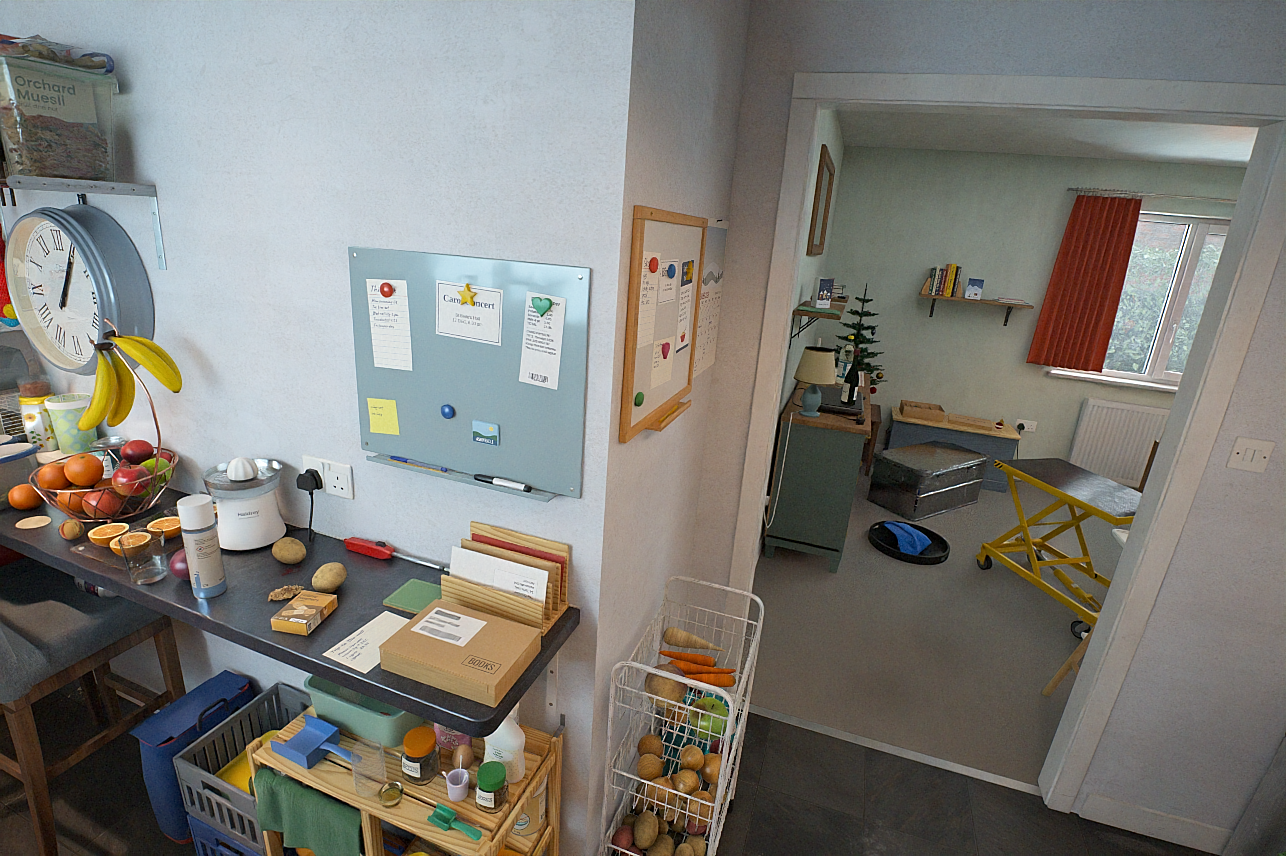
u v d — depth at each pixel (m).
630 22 0.930
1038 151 4.119
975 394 4.796
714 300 1.747
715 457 1.977
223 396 1.465
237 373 1.427
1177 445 1.537
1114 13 1.349
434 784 1.214
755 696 2.309
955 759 2.070
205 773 1.380
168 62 1.256
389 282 1.199
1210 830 1.738
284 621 1.104
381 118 1.119
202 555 1.159
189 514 1.128
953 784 1.968
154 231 1.395
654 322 1.242
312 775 1.206
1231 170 3.888
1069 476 3.079
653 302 1.215
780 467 3.170
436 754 1.239
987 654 2.647
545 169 1.039
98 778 1.733
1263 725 1.629
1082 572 3.192
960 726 2.222
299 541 1.345
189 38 1.221
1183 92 1.335
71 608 1.482
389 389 1.271
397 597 1.240
